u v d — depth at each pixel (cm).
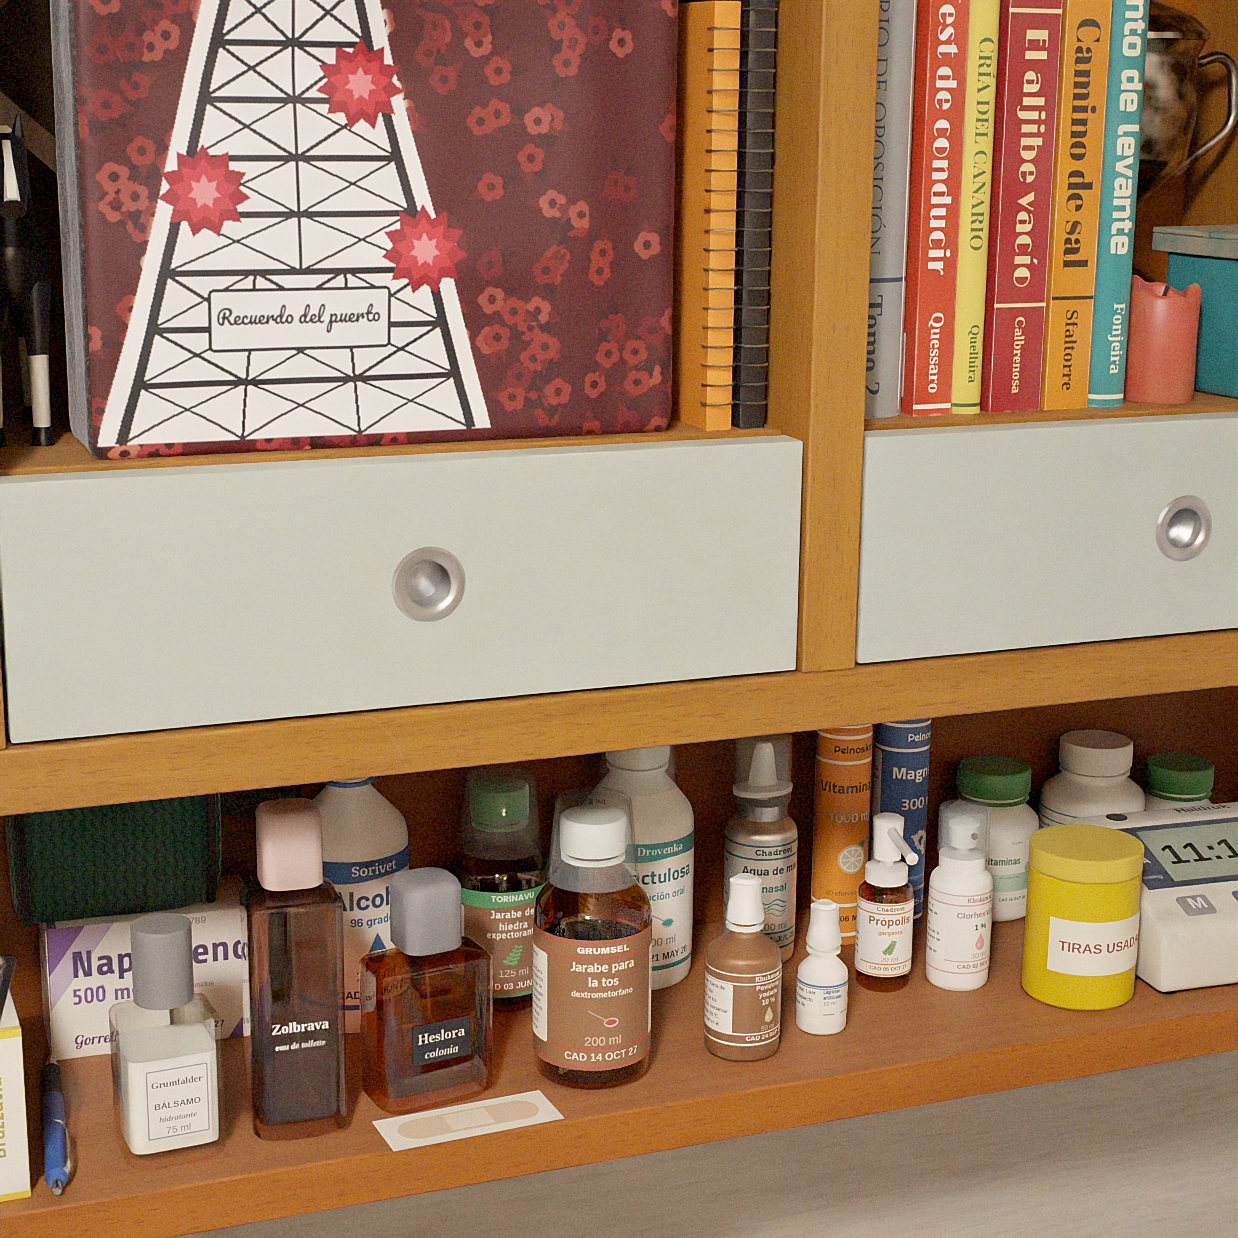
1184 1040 116.7
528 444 94.3
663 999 117.8
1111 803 129.3
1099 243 104.8
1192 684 106.6
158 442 89.2
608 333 95.0
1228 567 106.0
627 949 105.5
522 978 115.3
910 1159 140.6
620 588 94.5
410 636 91.5
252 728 89.7
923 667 100.8
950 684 101.5
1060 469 101.3
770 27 94.7
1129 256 105.1
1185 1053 116.9
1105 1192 147.2
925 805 126.8
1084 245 104.0
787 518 96.7
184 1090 98.2
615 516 93.6
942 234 101.1
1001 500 100.5
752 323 97.5
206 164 87.3
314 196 88.9
